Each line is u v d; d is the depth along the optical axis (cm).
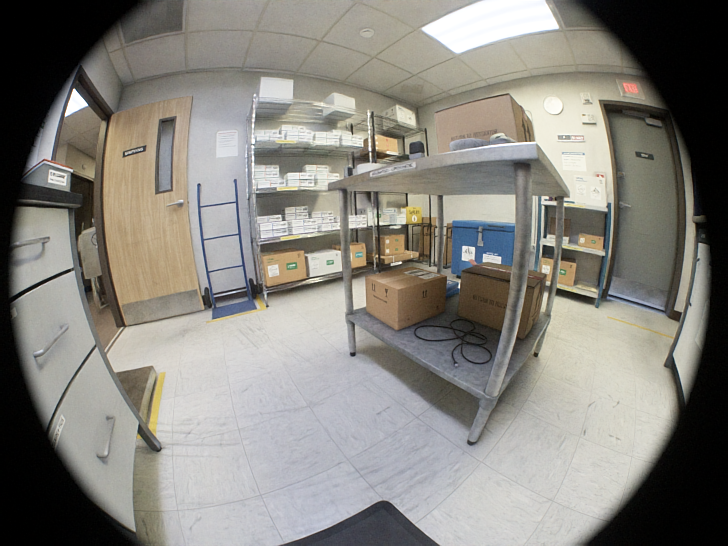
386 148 230.5
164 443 48.3
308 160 222.8
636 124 61.8
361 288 224.4
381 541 28.7
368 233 285.4
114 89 65.8
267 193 207.3
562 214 73.3
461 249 224.6
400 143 285.8
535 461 41.1
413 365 105.2
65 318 19.3
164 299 153.7
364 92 237.4
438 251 141.1
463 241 220.6
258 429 67.3
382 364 108.1
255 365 107.1
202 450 51.9
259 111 167.0
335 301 194.1
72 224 24.7
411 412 76.1
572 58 73.7
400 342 82.4
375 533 31.3
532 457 43.1
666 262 71.0
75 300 24.8
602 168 115.8
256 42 114.4
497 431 58.8
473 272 89.0
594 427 40.0
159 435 50.8
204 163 164.6
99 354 31.3
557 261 79.5
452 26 100.8
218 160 171.6
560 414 54.6
